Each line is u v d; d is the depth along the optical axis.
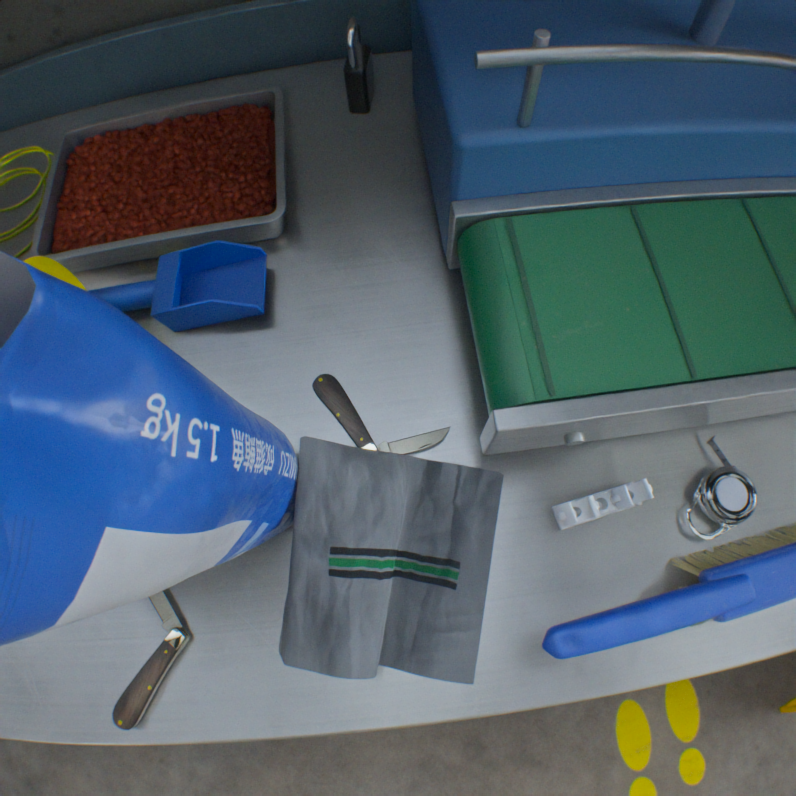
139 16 0.511
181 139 0.491
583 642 0.283
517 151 0.328
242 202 0.459
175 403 0.201
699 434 0.396
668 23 0.355
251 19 0.499
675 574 0.361
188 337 0.445
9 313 0.196
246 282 0.440
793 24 0.364
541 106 0.323
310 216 0.484
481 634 0.355
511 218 0.364
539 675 0.344
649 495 0.348
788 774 0.926
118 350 0.174
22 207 0.513
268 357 0.435
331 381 0.415
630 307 0.337
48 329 0.144
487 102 0.326
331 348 0.435
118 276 0.472
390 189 0.491
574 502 0.368
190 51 0.522
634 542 0.371
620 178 0.362
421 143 0.510
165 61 0.527
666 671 0.339
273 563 0.377
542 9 0.362
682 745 0.976
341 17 0.512
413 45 0.442
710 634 0.345
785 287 0.337
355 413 0.404
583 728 1.002
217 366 0.434
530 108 0.302
